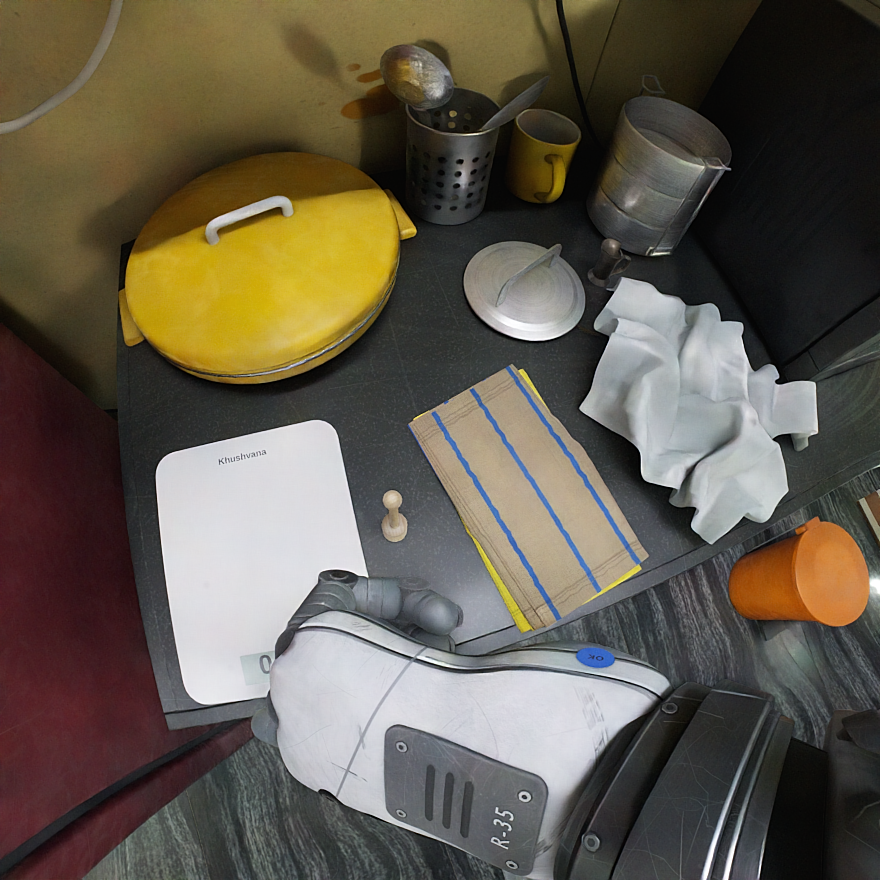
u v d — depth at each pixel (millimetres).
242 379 386
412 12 368
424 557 400
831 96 319
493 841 85
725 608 1162
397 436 437
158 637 365
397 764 99
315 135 481
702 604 1168
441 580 394
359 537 405
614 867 62
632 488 427
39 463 474
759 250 445
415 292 494
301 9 339
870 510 1266
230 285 370
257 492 397
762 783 59
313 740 115
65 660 413
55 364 660
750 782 60
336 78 419
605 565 392
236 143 455
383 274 391
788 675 1087
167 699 347
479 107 455
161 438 429
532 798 80
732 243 482
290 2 330
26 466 445
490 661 106
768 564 1018
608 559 394
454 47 415
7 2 277
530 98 351
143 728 508
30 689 347
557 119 492
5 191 386
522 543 398
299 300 369
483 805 87
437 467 422
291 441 413
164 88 363
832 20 308
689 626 1146
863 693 1066
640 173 426
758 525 415
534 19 397
